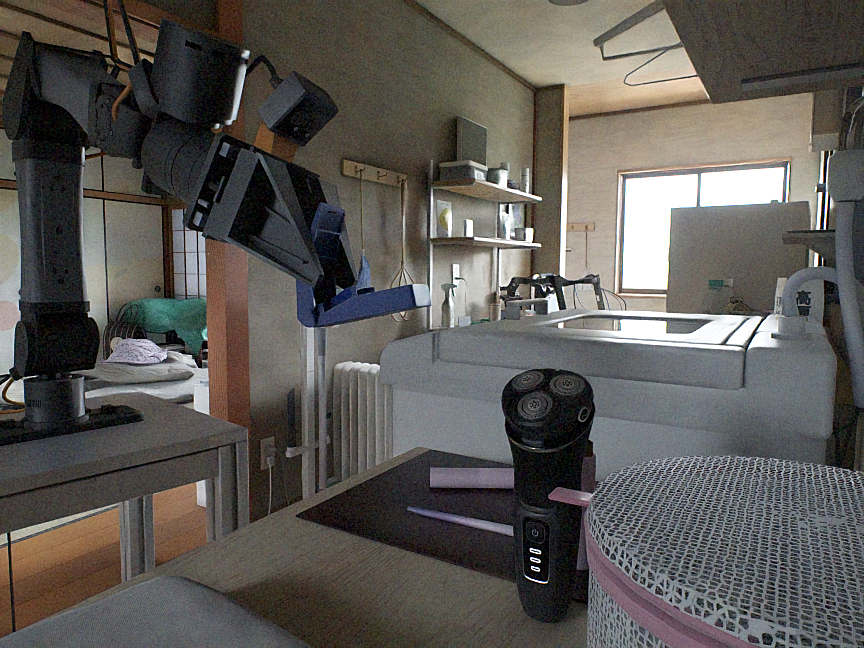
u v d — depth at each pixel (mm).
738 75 473
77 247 716
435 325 3421
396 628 376
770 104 4536
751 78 479
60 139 697
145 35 1883
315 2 2460
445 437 813
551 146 4474
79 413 744
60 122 685
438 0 3040
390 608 398
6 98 681
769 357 603
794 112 4460
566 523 365
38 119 668
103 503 638
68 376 743
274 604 402
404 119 3051
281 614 390
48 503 600
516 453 369
